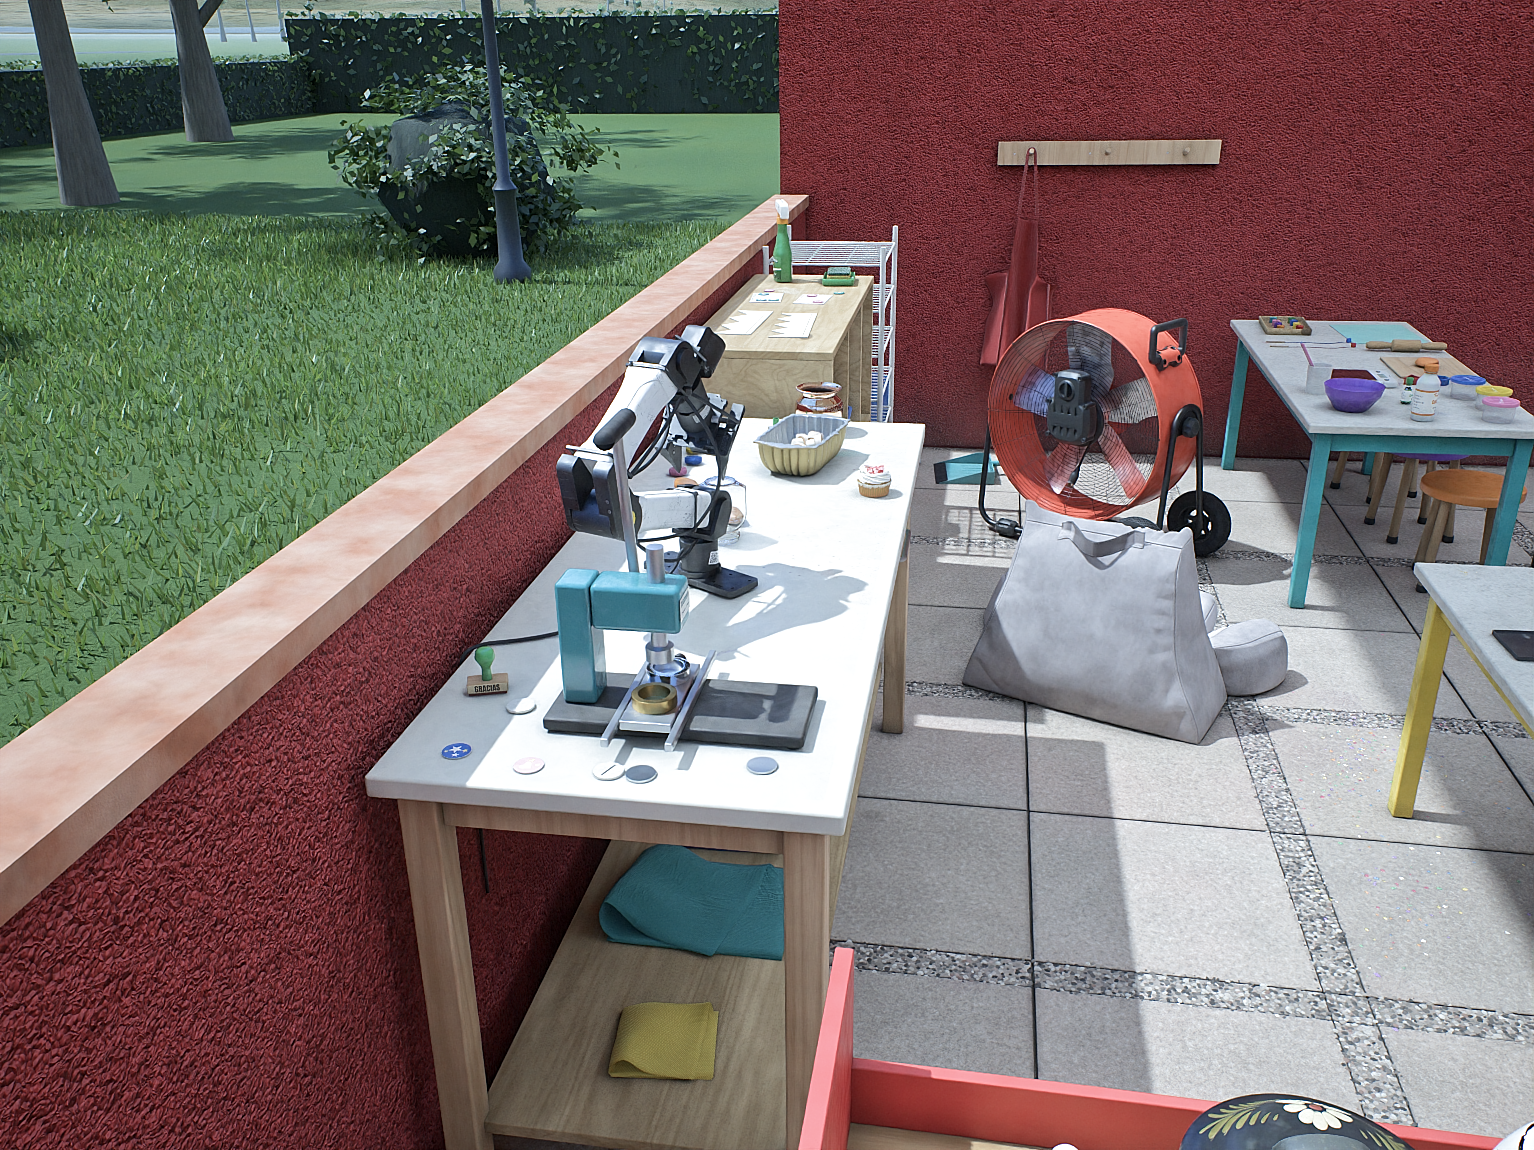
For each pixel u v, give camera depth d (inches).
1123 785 115.15
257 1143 55.59
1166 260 191.85
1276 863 104.31
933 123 189.94
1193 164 186.24
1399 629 143.86
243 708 51.59
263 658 52.82
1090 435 158.81
